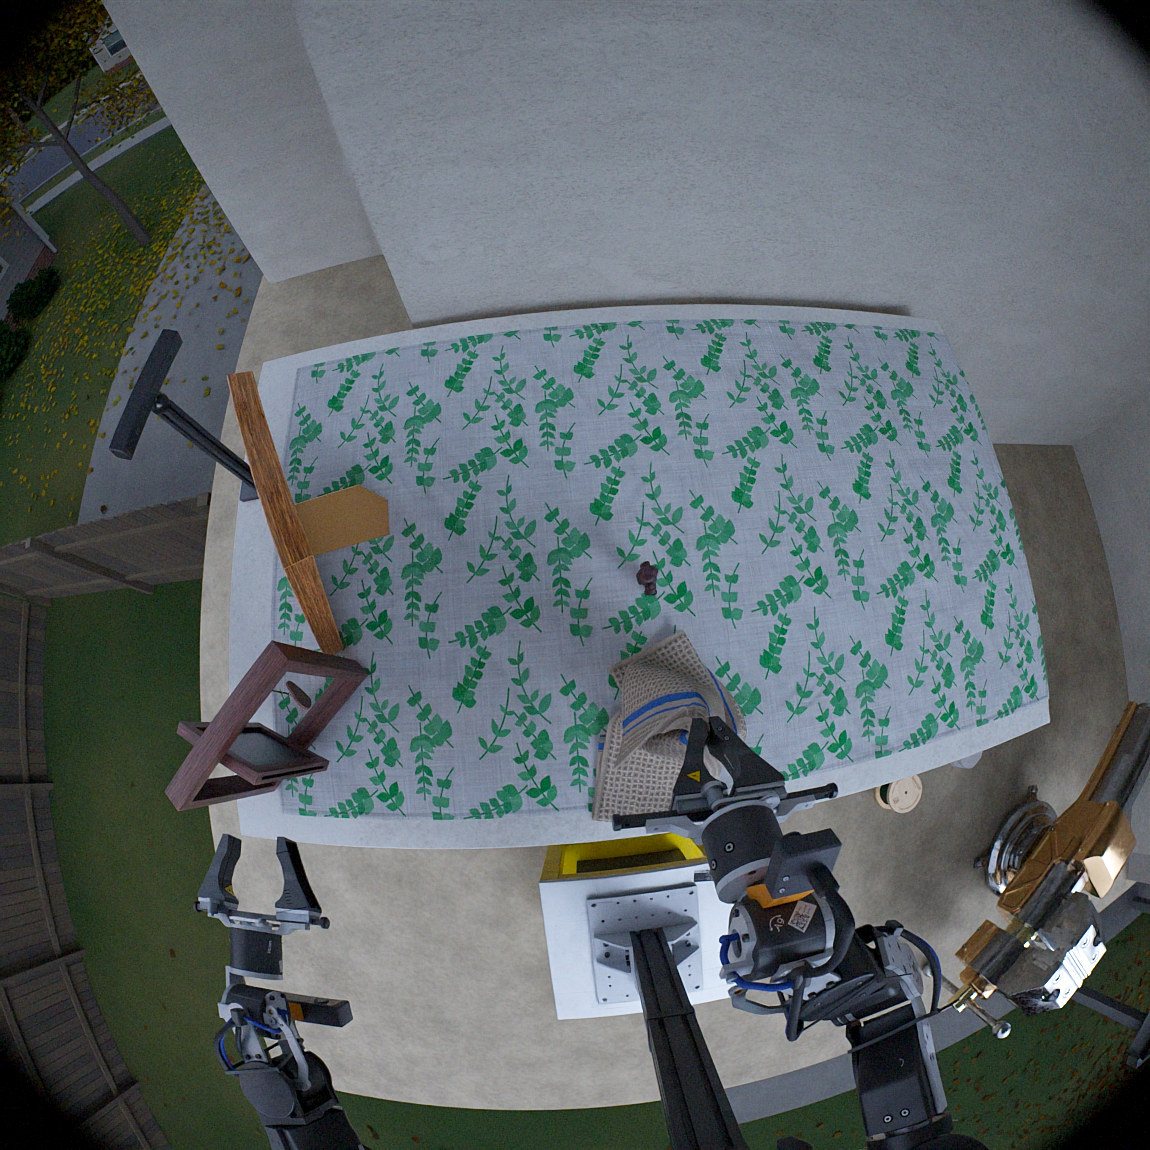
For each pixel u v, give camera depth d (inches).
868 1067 9.63
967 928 44.57
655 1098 40.17
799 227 28.14
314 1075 11.28
